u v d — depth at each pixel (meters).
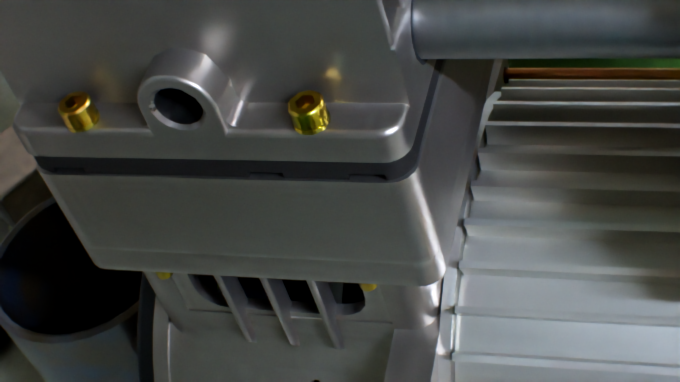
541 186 0.328
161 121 0.274
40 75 0.287
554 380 0.318
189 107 0.278
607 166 0.333
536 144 0.350
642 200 0.323
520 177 0.341
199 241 0.308
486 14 0.260
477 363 0.324
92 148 0.288
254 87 0.273
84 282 0.506
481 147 0.353
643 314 0.312
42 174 0.303
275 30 0.257
